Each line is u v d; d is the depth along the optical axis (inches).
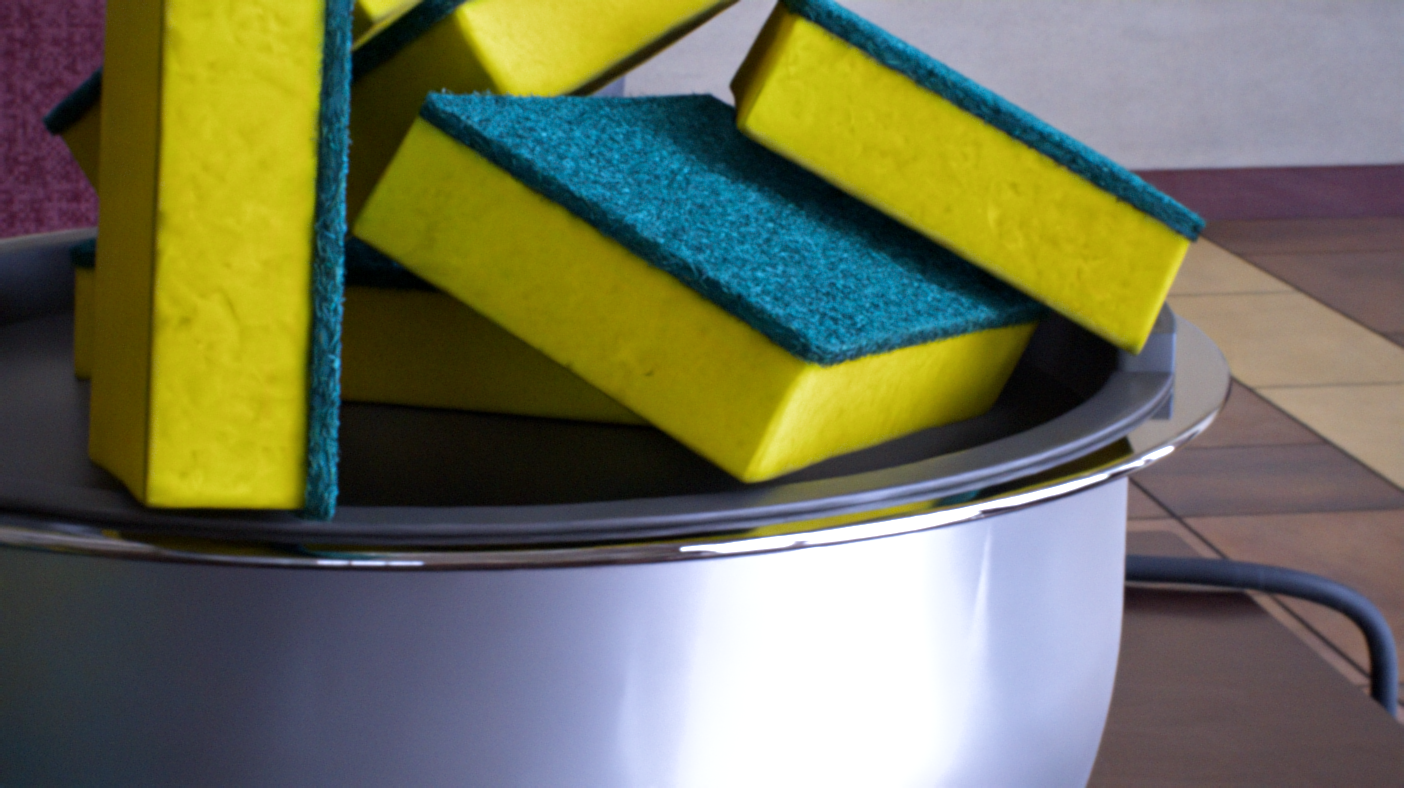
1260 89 219.35
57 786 17.97
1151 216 19.66
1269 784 27.38
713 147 20.43
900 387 19.18
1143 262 19.71
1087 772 20.81
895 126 19.55
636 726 17.65
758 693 17.88
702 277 17.42
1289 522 145.92
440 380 21.56
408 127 20.21
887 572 18.18
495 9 19.77
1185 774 27.59
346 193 20.79
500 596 17.31
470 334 21.48
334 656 17.36
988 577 18.79
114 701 17.70
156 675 17.58
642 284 17.61
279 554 16.60
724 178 19.71
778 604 17.82
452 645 17.35
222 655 17.45
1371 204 222.18
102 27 45.11
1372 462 156.60
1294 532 144.32
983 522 18.66
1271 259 206.80
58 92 45.01
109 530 16.96
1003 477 18.19
